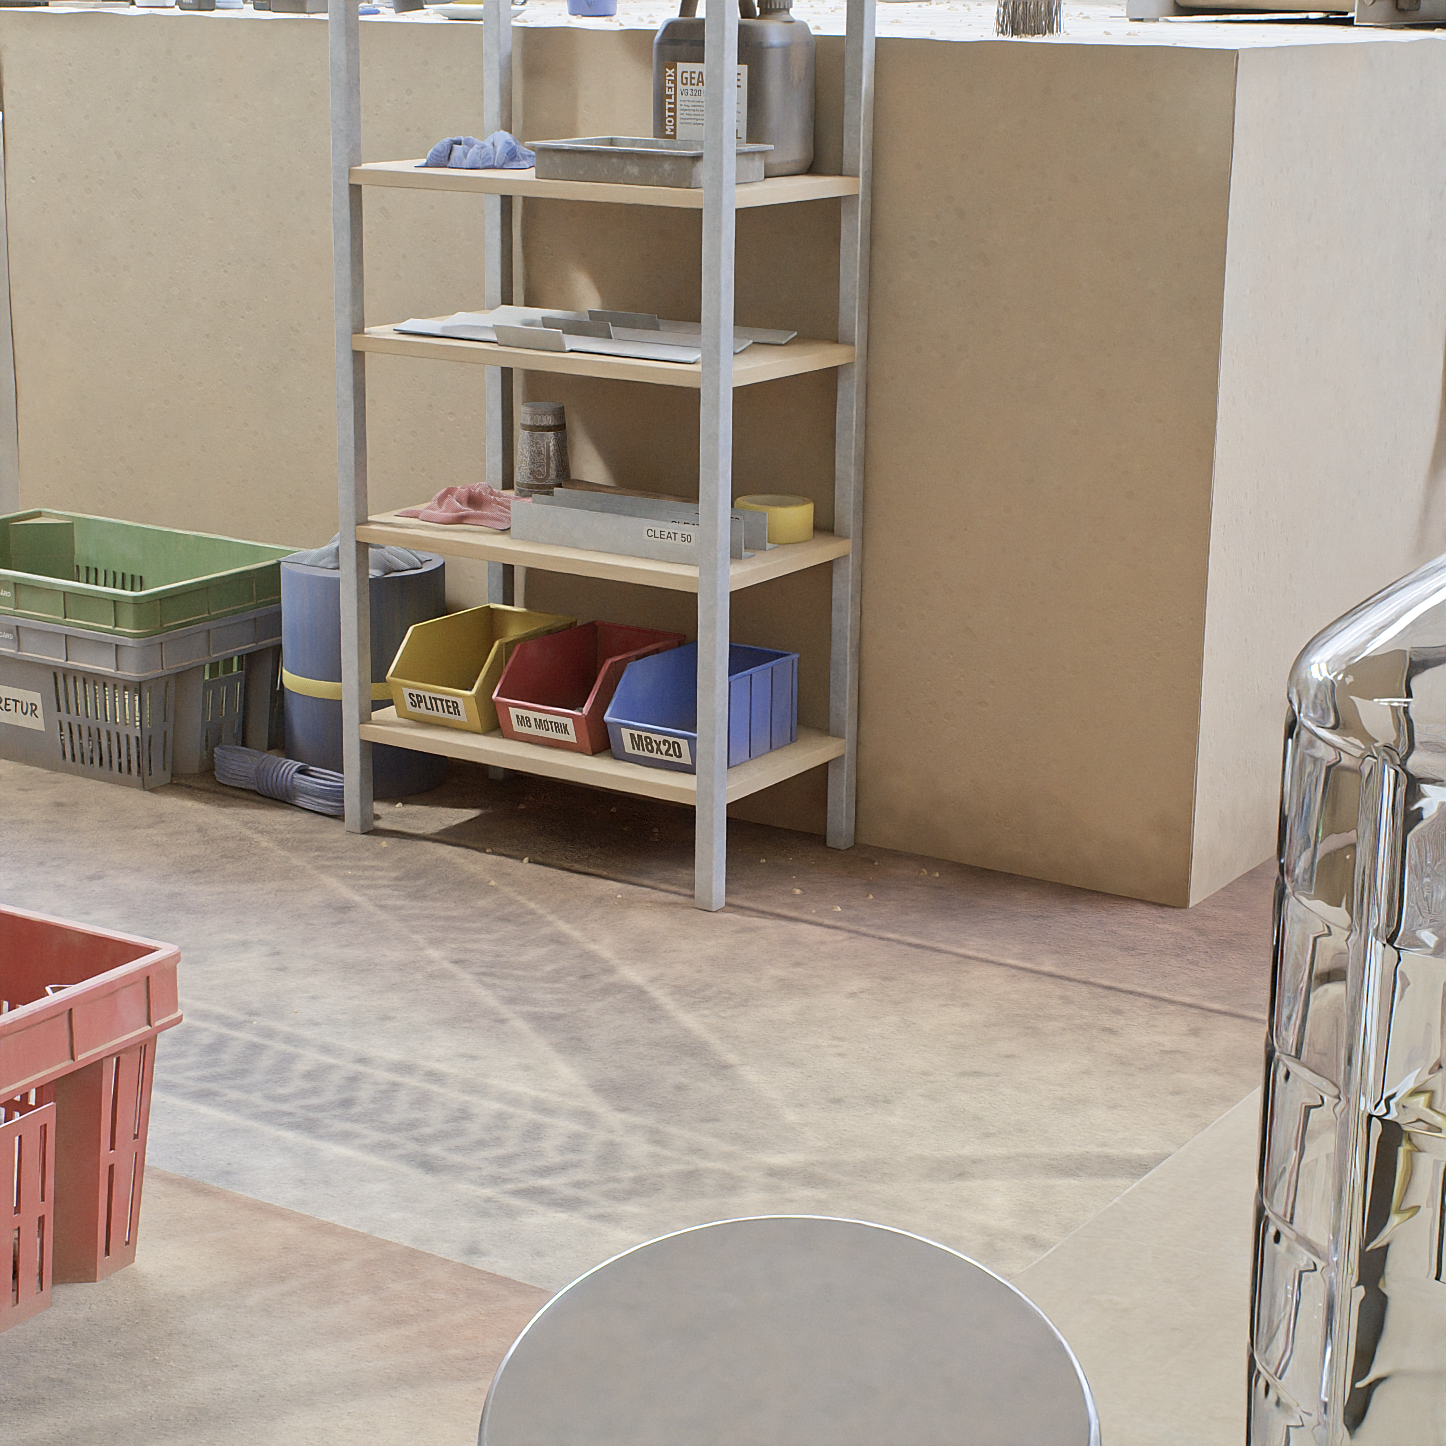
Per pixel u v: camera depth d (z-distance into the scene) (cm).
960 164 378.7
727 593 370.0
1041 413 379.9
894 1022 341.0
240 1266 275.9
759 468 405.4
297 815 418.4
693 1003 346.2
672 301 407.6
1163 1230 73.0
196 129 448.8
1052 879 393.5
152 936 366.8
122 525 468.8
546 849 404.3
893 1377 40.9
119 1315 265.7
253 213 445.8
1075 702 385.7
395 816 418.6
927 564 393.8
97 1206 269.8
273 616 442.5
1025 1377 40.8
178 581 463.5
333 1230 283.9
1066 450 379.0
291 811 420.2
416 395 436.1
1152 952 366.2
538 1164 299.9
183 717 435.8
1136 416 372.6
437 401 434.1
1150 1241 72.4
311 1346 260.4
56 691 433.8
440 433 435.1
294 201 441.1
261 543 453.9
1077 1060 330.1
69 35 459.3
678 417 411.3
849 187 380.4
